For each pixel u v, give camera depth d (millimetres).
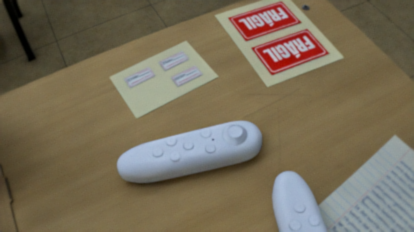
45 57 1685
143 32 1750
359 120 400
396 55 1634
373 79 431
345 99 416
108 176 371
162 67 449
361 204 346
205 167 362
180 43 470
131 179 357
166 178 361
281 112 408
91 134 399
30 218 346
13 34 1788
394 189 353
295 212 321
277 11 499
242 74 440
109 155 384
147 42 474
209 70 444
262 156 379
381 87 424
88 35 1754
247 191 359
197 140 365
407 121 397
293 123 400
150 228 340
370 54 454
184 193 359
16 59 1687
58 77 446
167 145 363
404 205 343
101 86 436
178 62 451
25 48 1618
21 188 365
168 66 448
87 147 390
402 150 376
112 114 413
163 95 425
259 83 432
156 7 1849
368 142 384
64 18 1834
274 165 373
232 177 367
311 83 430
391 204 344
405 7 1825
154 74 442
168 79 438
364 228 332
